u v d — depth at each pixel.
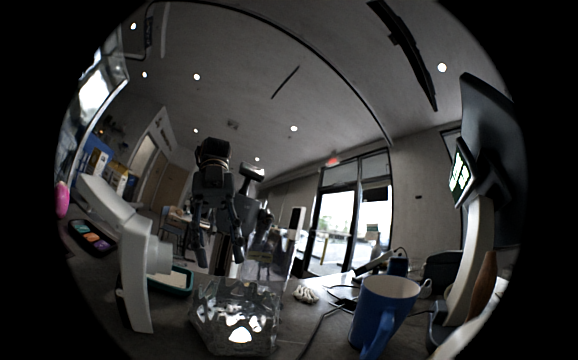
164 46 0.569
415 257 1.007
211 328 0.060
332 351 0.074
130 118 1.314
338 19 0.497
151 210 3.143
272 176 5.225
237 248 0.168
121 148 1.236
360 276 0.418
